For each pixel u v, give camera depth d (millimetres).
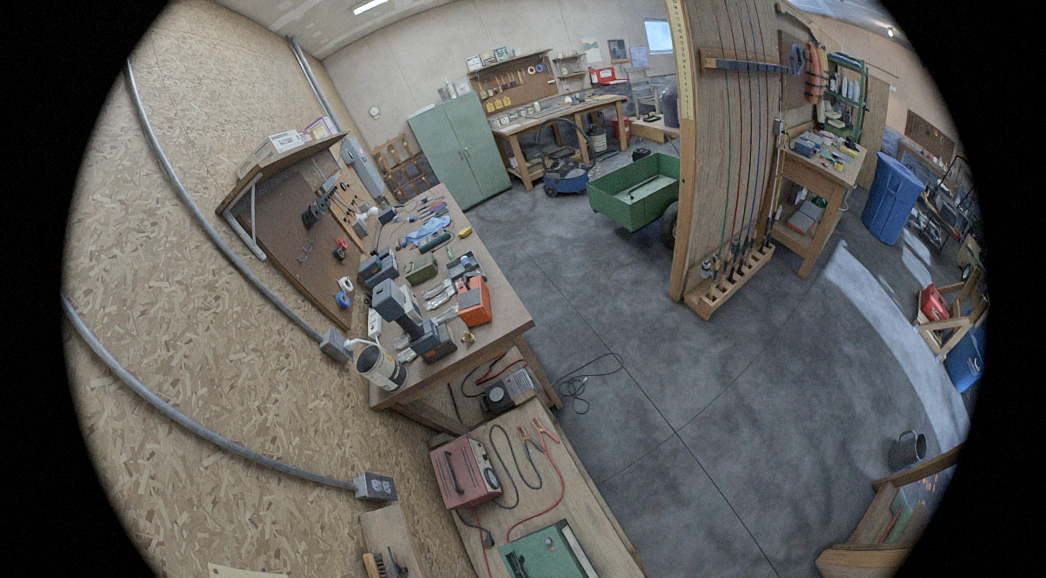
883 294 872
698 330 1471
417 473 751
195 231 288
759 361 1187
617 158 3360
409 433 872
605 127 3853
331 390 611
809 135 1076
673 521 856
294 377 495
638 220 1778
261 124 617
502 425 941
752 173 1160
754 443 930
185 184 249
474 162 3068
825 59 627
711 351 1355
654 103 3090
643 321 1650
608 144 3816
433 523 627
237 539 124
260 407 348
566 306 1928
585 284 2011
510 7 2147
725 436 1027
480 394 1457
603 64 3104
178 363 186
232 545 107
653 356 1474
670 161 2032
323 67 1784
